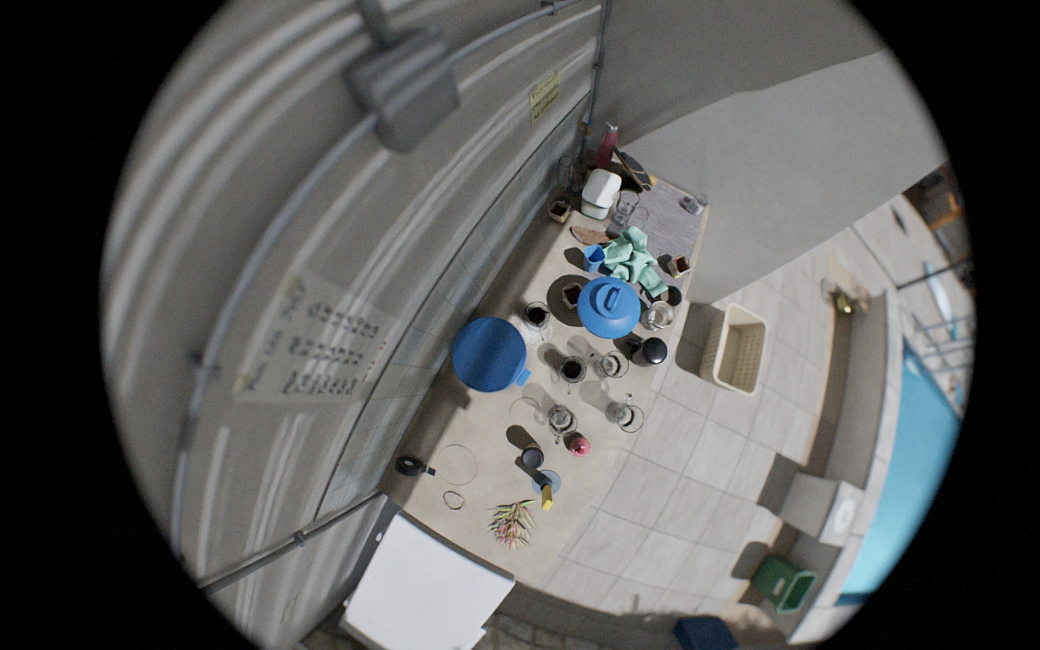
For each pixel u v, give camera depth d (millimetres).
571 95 681
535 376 802
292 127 159
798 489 1247
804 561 972
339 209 266
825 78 313
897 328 1188
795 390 1561
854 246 1954
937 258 1962
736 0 297
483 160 498
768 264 1042
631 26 513
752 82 471
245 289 168
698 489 1416
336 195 252
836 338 1658
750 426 1515
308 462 365
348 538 622
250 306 197
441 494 699
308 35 113
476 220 606
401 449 738
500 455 736
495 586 637
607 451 733
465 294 737
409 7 169
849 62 232
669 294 855
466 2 217
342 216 275
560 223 952
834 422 1443
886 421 975
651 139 876
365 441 541
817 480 1128
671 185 1007
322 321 313
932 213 2050
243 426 215
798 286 1813
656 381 1643
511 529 635
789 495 1294
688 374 1647
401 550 670
